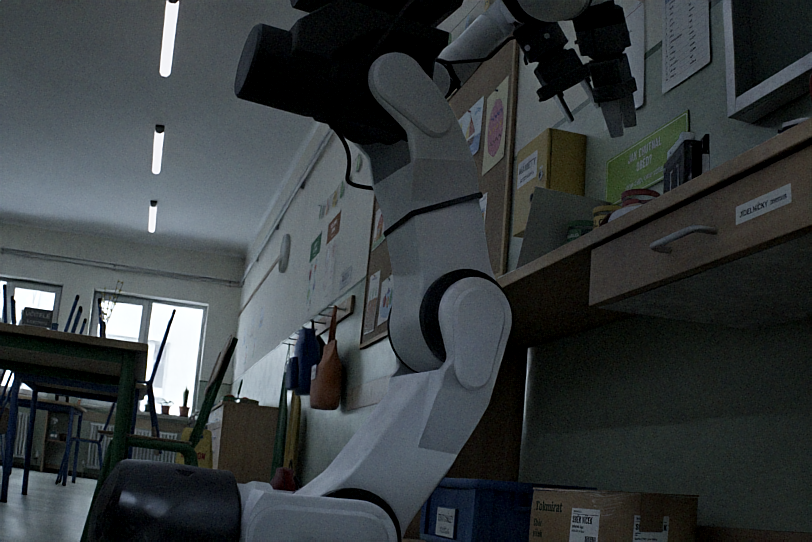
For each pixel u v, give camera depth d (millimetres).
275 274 9040
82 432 11636
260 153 8570
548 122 2856
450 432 1327
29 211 11317
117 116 7882
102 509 1142
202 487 1185
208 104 7488
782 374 1597
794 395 1553
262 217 10711
